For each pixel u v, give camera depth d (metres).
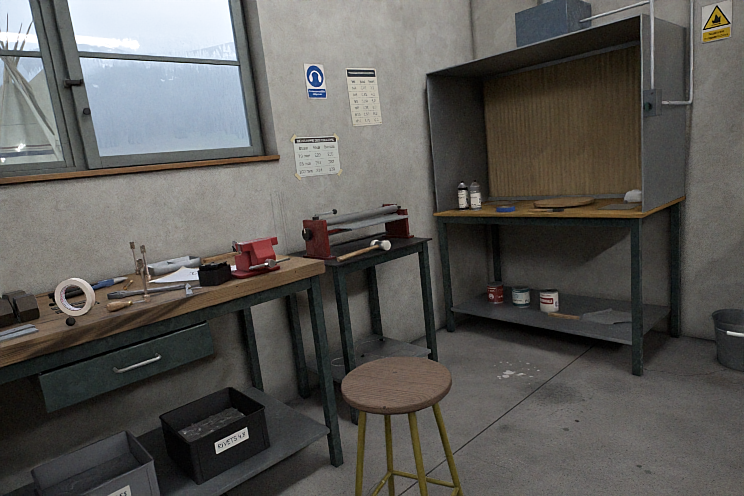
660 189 2.469
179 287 1.643
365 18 2.846
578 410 2.231
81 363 1.336
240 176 2.369
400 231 2.691
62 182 1.868
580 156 3.086
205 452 1.705
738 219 2.595
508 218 2.862
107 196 1.977
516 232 3.607
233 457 1.781
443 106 3.241
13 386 1.801
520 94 3.301
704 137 2.632
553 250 3.417
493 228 3.678
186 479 1.744
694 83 2.617
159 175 2.110
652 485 1.707
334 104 2.730
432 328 2.652
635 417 2.126
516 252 3.641
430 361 1.463
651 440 1.956
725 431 1.960
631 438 1.983
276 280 1.733
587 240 3.223
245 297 1.681
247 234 2.413
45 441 1.881
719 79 2.534
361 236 2.911
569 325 2.789
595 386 2.429
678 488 1.679
